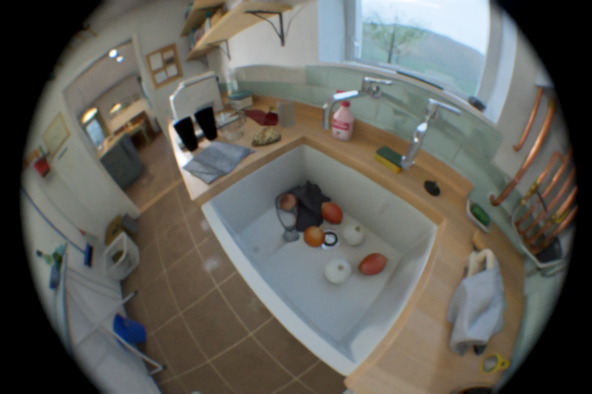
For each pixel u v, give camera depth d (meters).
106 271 0.701
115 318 0.416
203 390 0.386
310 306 0.414
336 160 0.515
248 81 0.863
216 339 0.719
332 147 0.501
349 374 0.148
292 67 0.569
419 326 0.161
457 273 0.204
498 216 0.232
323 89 0.548
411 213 0.386
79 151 0.454
